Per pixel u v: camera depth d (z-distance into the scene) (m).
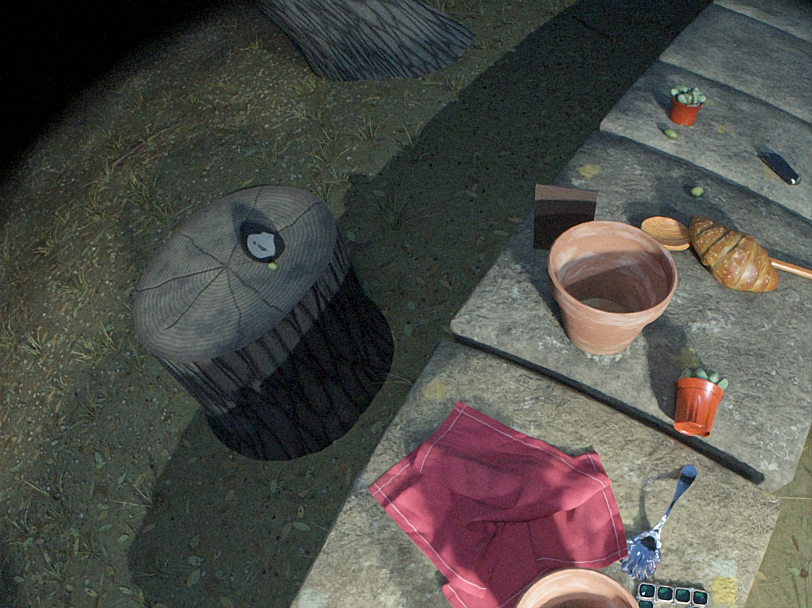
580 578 0.535
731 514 0.628
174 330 0.949
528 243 0.669
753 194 0.686
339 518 0.626
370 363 1.335
